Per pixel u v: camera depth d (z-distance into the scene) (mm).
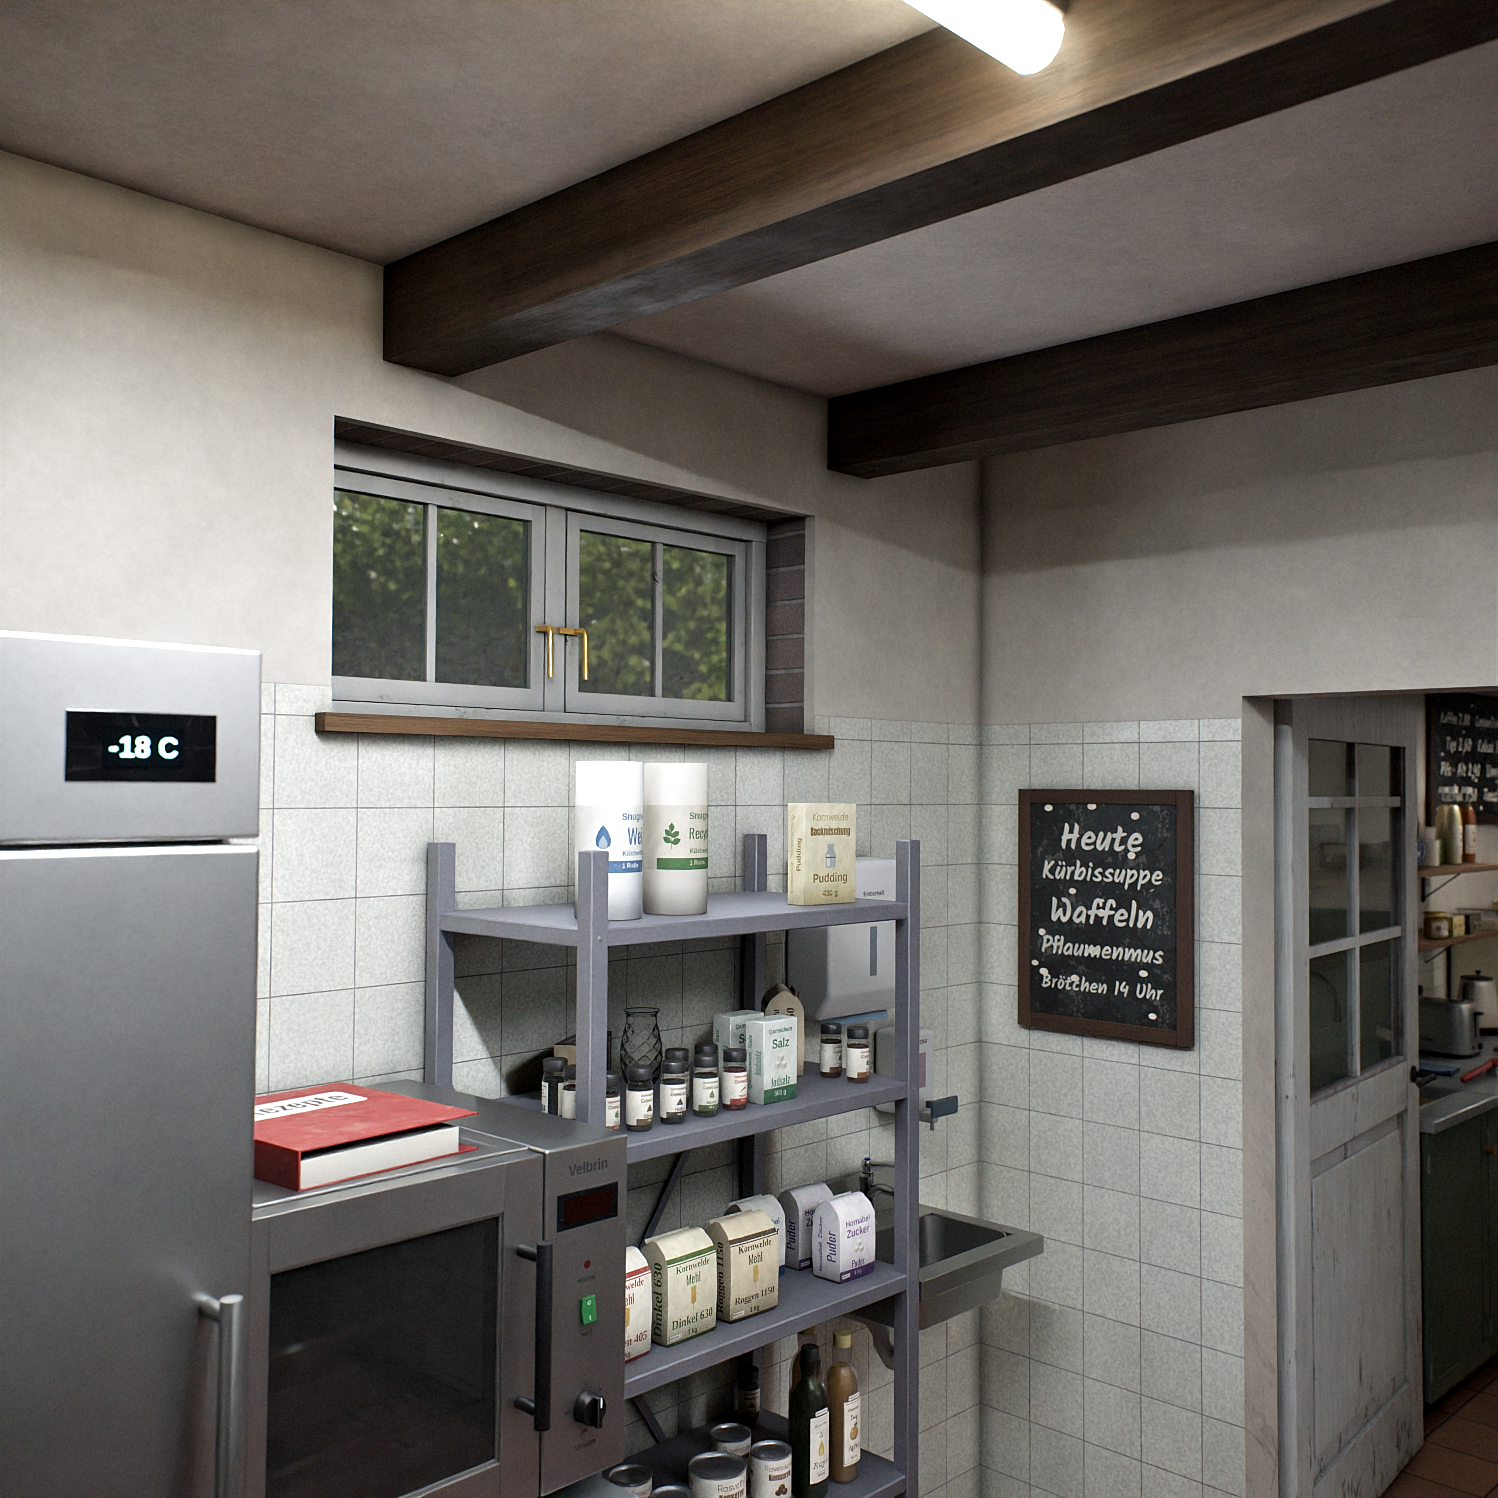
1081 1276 3543
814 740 3263
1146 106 1573
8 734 1383
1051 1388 3594
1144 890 3427
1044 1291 3613
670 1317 2436
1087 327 2832
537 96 1904
